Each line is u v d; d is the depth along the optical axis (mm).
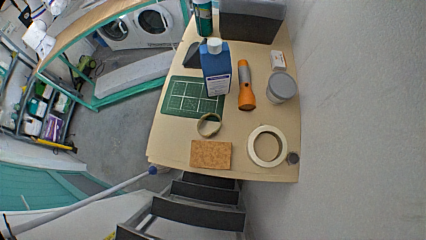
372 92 133
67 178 748
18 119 493
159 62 1221
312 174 277
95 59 1619
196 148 340
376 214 82
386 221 60
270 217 440
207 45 259
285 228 315
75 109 1393
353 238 100
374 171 113
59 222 221
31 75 598
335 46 221
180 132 378
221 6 336
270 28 387
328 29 236
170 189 693
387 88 102
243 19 372
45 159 633
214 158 332
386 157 96
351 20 153
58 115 1255
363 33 132
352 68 177
